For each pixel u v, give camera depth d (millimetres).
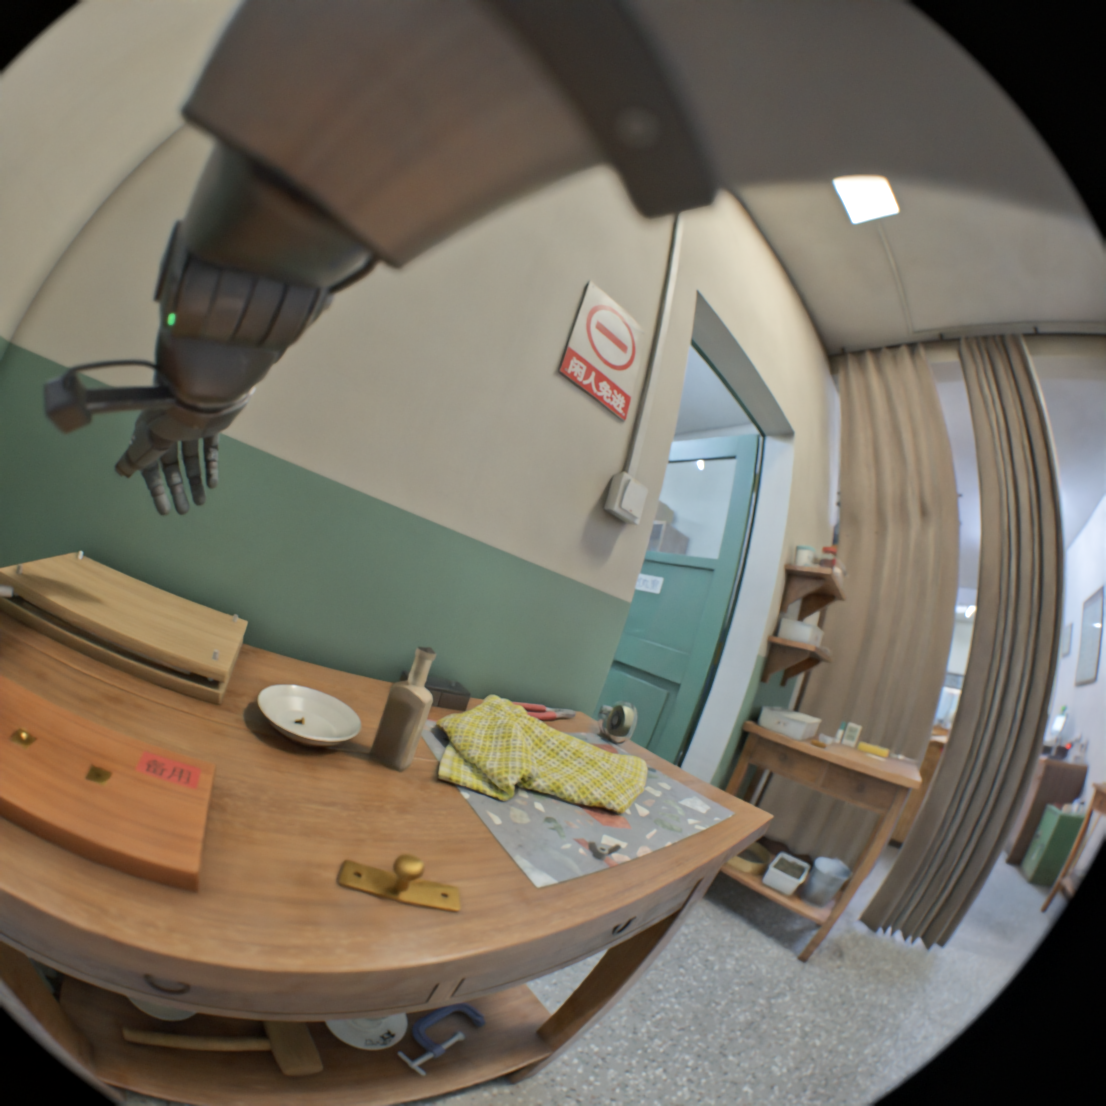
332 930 119
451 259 576
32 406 269
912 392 1290
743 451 1602
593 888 209
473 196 58
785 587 1366
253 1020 206
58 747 104
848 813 1138
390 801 261
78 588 246
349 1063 192
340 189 58
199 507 426
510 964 144
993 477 798
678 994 538
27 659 149
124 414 357
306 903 130
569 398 717
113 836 87
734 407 2320
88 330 305
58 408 87
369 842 202
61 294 262
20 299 204
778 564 1310
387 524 561
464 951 131
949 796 612
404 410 563
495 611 661
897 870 649
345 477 528
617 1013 488
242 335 132
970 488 1867
